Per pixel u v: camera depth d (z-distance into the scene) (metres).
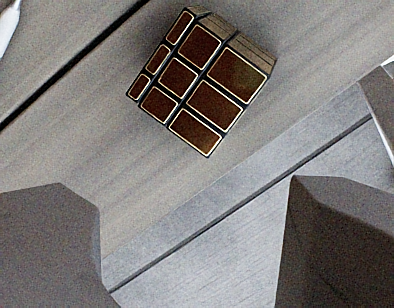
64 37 0.371
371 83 0.707
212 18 0.325
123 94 0.375
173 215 1.343
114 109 0.379
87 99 0.380
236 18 0.348
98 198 0.400
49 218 0.095
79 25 0.367
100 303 0.067
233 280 1.363
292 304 0.123
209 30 0.295
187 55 0.301
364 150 1.218
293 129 1.234
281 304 0.136
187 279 1.385
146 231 1.368
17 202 0.106
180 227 1.349
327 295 0.105
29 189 0.115
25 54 0.379
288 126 0.361
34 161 0.401
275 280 1.343
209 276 1.372
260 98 0.359
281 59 0.350
